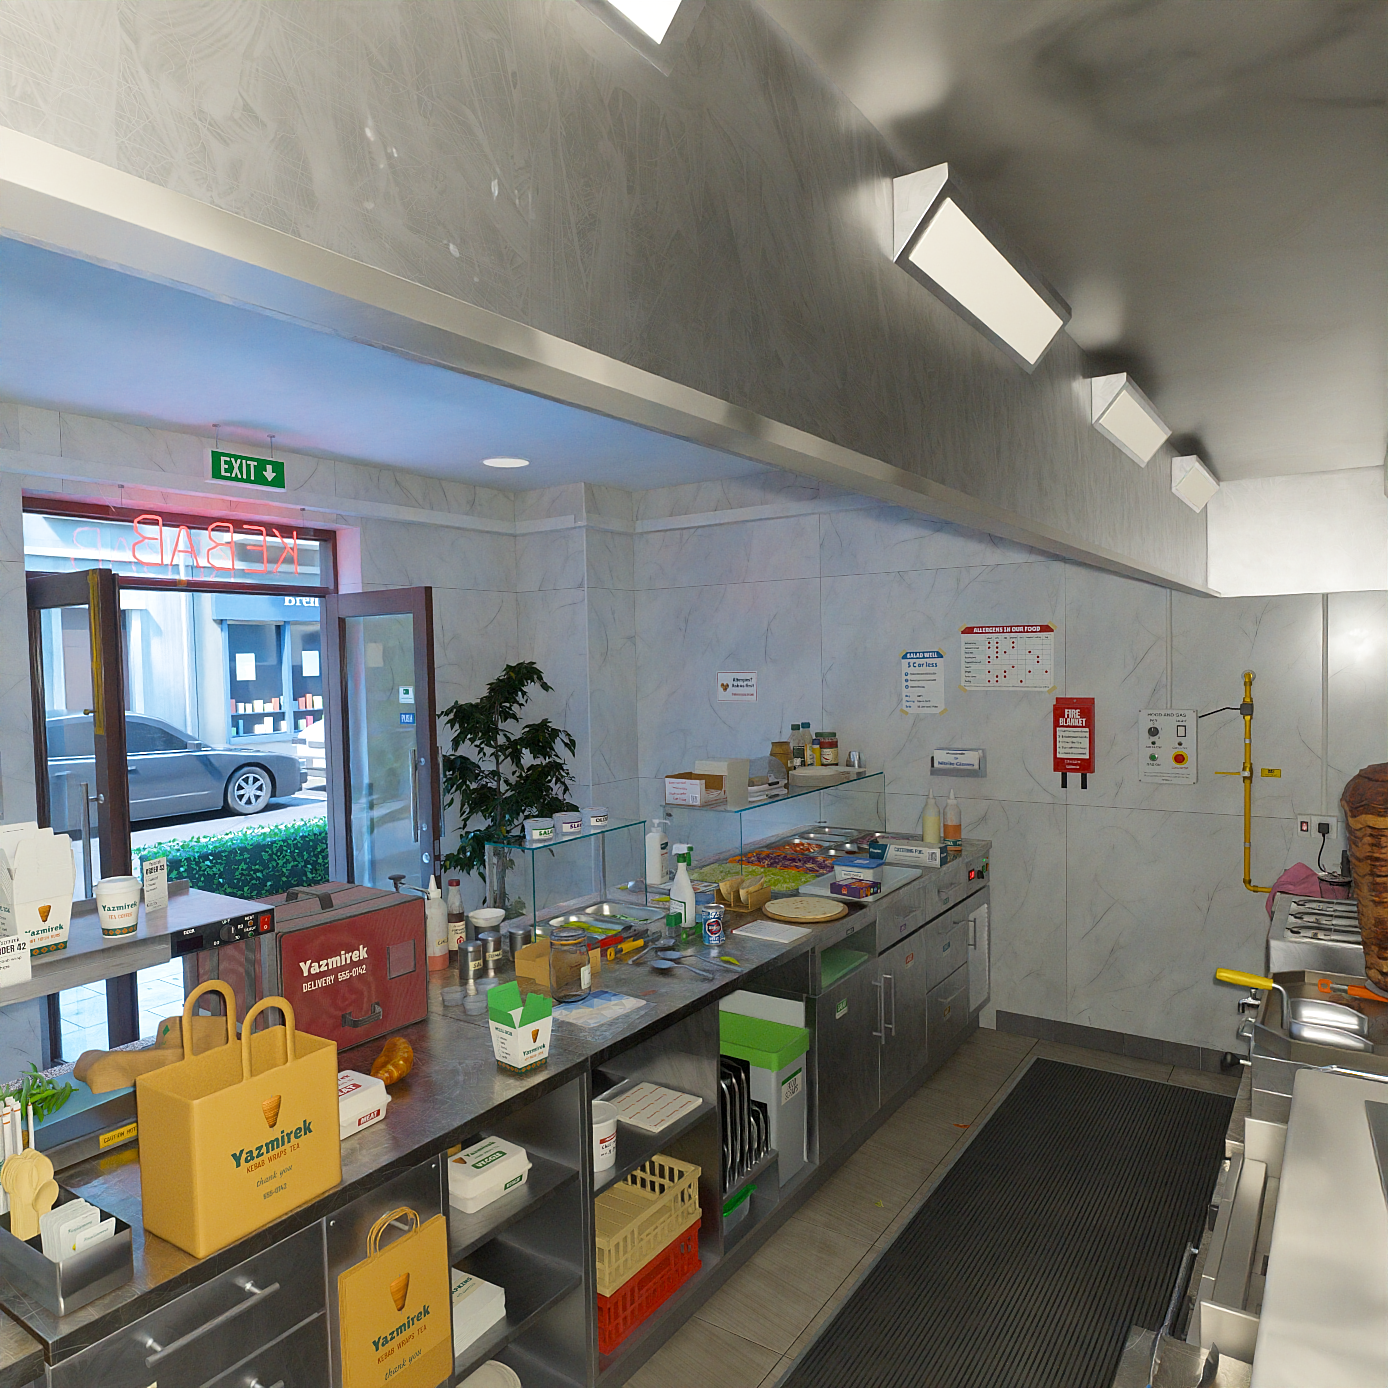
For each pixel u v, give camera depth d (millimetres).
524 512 5581
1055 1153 3463
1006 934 4559
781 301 1046
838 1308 2662
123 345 2923
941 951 4056
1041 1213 3096
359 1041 2262
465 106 676
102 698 3322
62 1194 1516
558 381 712
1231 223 1547
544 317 743
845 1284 2764
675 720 5575
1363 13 1036
